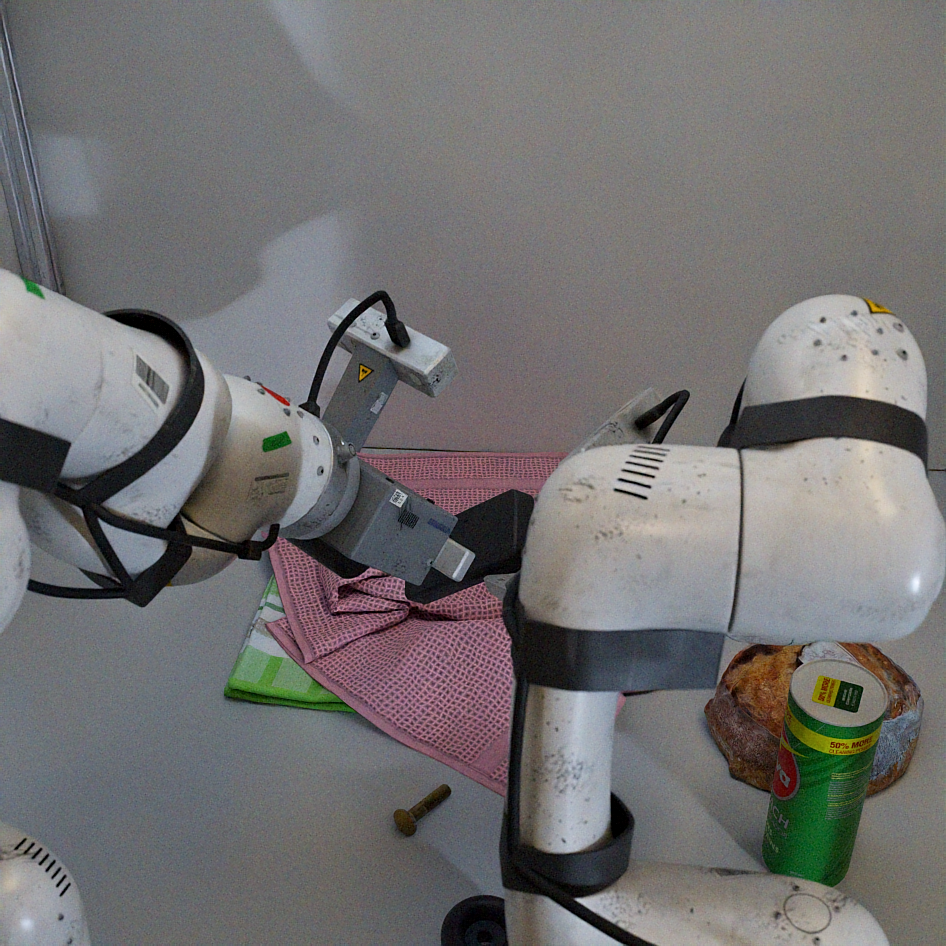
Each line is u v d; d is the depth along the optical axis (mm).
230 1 1220
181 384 624
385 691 1130
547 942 571
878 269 1313
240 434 710
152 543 663
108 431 576
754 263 1321
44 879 614
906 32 1181
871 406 545
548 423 1451
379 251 1351
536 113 1254
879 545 517
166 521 660
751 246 1311
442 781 1076
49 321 531
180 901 981
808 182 1268
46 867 620
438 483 1426
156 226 1358
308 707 1143
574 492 542
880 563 517
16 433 520
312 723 1132
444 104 1257
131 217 1355
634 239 1318
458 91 1249
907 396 553
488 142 1275
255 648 1179
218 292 1396
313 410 812
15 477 528
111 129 1302
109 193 1342
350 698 1126
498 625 1133
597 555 531
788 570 522
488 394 1437
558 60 1223
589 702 550
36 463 539
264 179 1318
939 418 1403
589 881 568
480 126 1266
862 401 546
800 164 1259
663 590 532
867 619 527
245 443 711
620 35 1205
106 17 1239
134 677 1183
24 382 517
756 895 586
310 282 1379
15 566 531
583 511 536
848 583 520
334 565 831
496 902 946
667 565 528
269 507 745
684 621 544
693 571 527
